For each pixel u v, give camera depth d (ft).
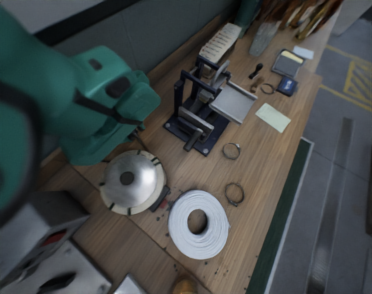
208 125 1.182
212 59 1.897
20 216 0.859
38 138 0.294
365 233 3.843
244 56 2.319
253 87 1.967
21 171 0.255
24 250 0.795
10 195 0.243
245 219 1.319
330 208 4.107
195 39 2.154
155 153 1.529
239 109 1.194
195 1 1.811
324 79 6.362
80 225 1.188
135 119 0.803
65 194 1.269
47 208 0.965
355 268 3.500
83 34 0.995
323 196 4.185
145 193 0.942
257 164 1.552
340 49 7.436
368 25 8.720
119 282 1.082
